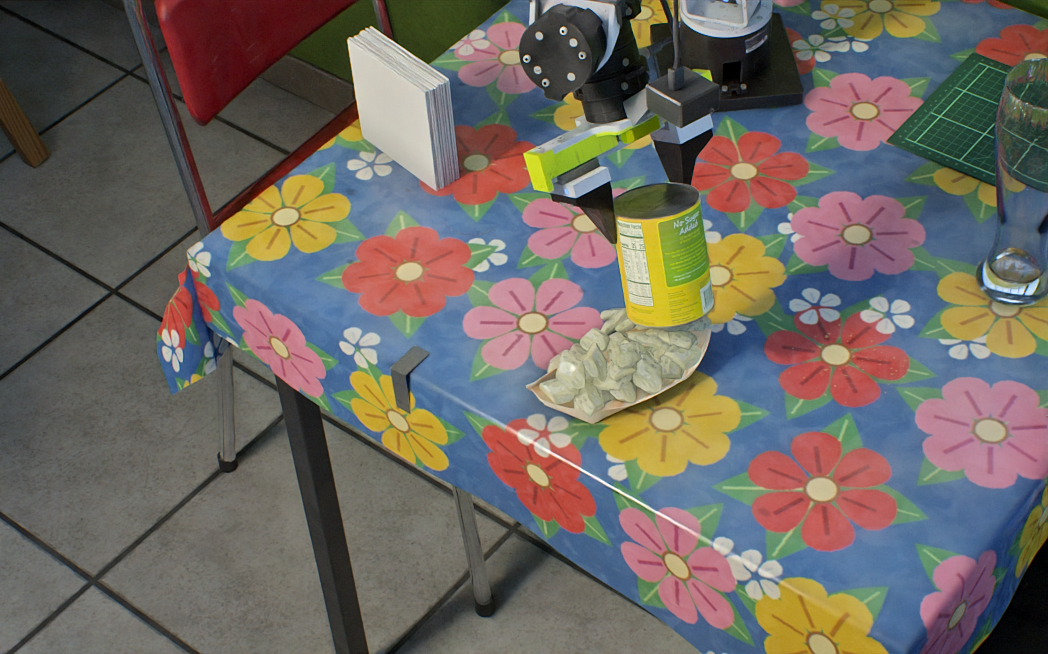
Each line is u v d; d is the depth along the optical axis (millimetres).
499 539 2469
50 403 2698
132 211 2994
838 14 1999
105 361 2753
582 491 1576
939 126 1850
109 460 2611
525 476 1625
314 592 2424
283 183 1852
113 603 2431
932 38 1958
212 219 2225
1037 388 1596
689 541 1514
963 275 1700
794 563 1478
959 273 1702
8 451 2635
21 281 2890
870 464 1546
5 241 2960
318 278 1749
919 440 1562
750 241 1750
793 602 1467
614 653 2328
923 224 1753
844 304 1683
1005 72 1906
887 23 1982
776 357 1641
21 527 2533
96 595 2442
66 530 2525
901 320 1664
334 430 2627
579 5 1441
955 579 1457
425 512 2510
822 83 1915
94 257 2920
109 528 2523
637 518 1545
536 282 1728
